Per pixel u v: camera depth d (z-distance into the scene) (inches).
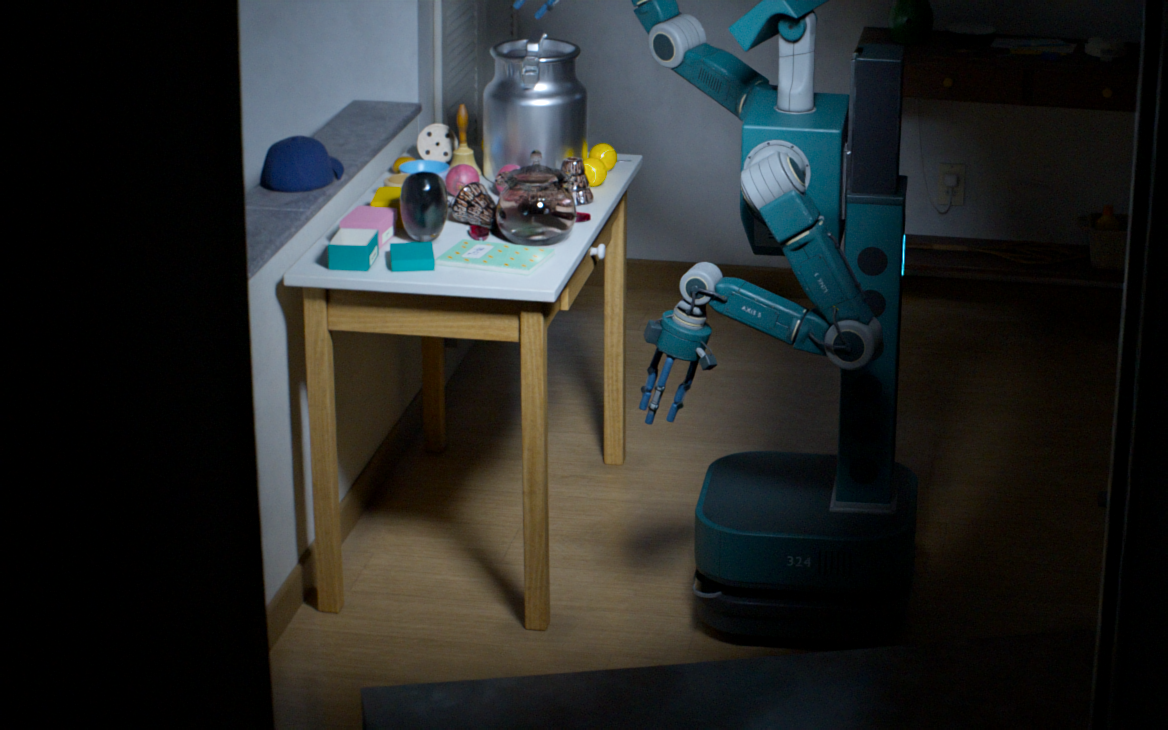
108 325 63.55
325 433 192.29
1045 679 154.83
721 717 148.26
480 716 146.75
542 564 194.70
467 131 246.84
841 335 182.29
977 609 204.24
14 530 59.96
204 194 67.95
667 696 150.46
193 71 66.41
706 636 197.33
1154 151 67.93
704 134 272.77
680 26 201.52
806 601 194.31
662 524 217.68
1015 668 156.11
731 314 184.60
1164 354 69.20
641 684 151.78
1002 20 266.21
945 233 274.65
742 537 191.90
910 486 201.99
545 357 189.87
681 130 272.80
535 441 191.21
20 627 60.68
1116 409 72.00
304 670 187.99
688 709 149.01
